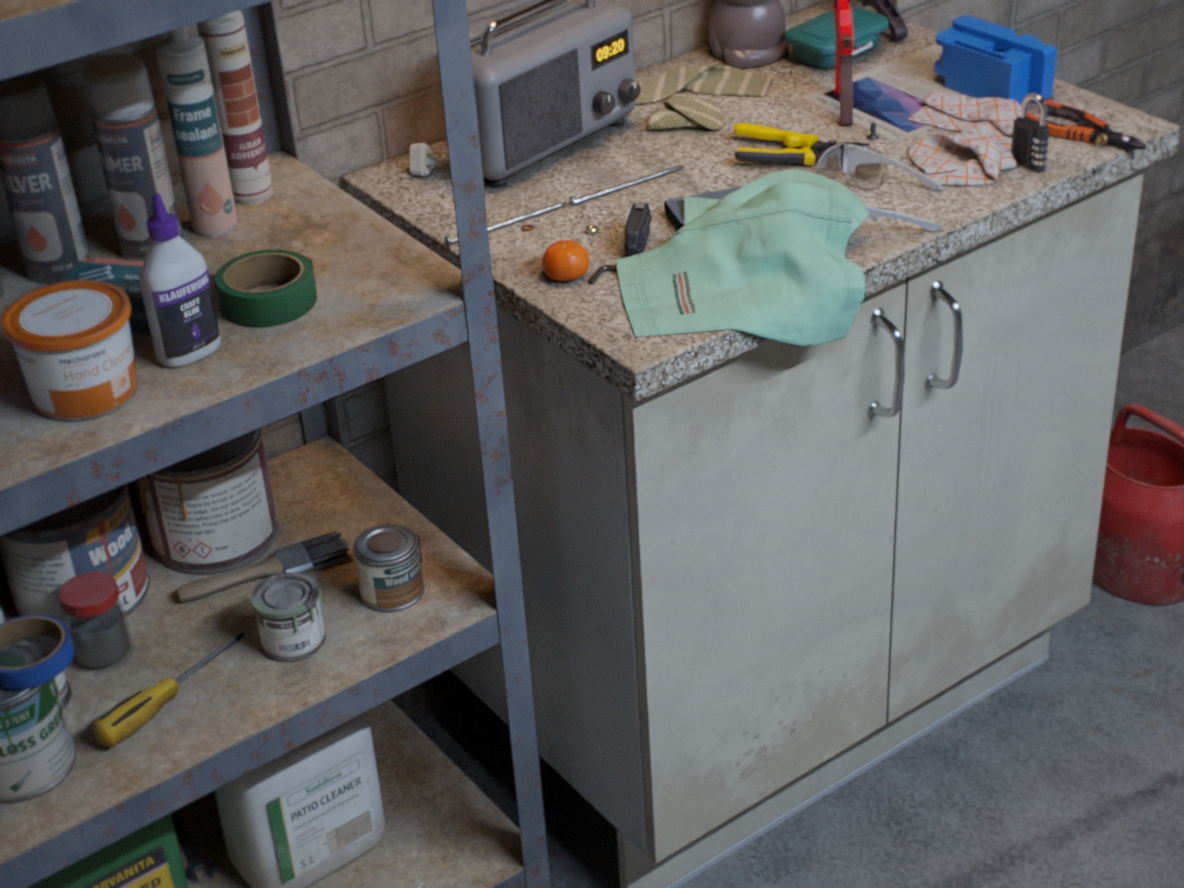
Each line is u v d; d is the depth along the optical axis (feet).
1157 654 9.468
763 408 6.986
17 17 5.034
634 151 7.681
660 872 8.276
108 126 6.415
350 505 7.746
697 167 7.532
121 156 6.473
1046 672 9.400
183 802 6.612
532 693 8.222
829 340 6.767
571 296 6.756
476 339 6.473
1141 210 11.162
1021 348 7.801
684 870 8.381
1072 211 7.594
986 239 7.146
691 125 7.797
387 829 8.151
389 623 7.115
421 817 8.197
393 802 8.280
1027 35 7.812
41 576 7.008
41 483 5.698
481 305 6.419
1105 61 10.336
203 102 6.573
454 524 8.219
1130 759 8.888
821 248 6.765
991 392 7.812
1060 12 9.929
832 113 7.862
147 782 6.501
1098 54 10.273
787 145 7.585
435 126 7.841
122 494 7.057
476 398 6.593
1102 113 7.706
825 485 7.418
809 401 7.129
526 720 7.515
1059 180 7.264
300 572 7.364
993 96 7.811
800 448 7.222
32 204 6.443
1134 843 8.468
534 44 7.344
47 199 6.448
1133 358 11.673
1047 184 7.240
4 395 6.040
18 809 6.436
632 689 7.401
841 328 6.798
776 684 7.809
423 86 7.718
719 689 7.587
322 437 8.170
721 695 7.613
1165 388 11.385
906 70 8.162
